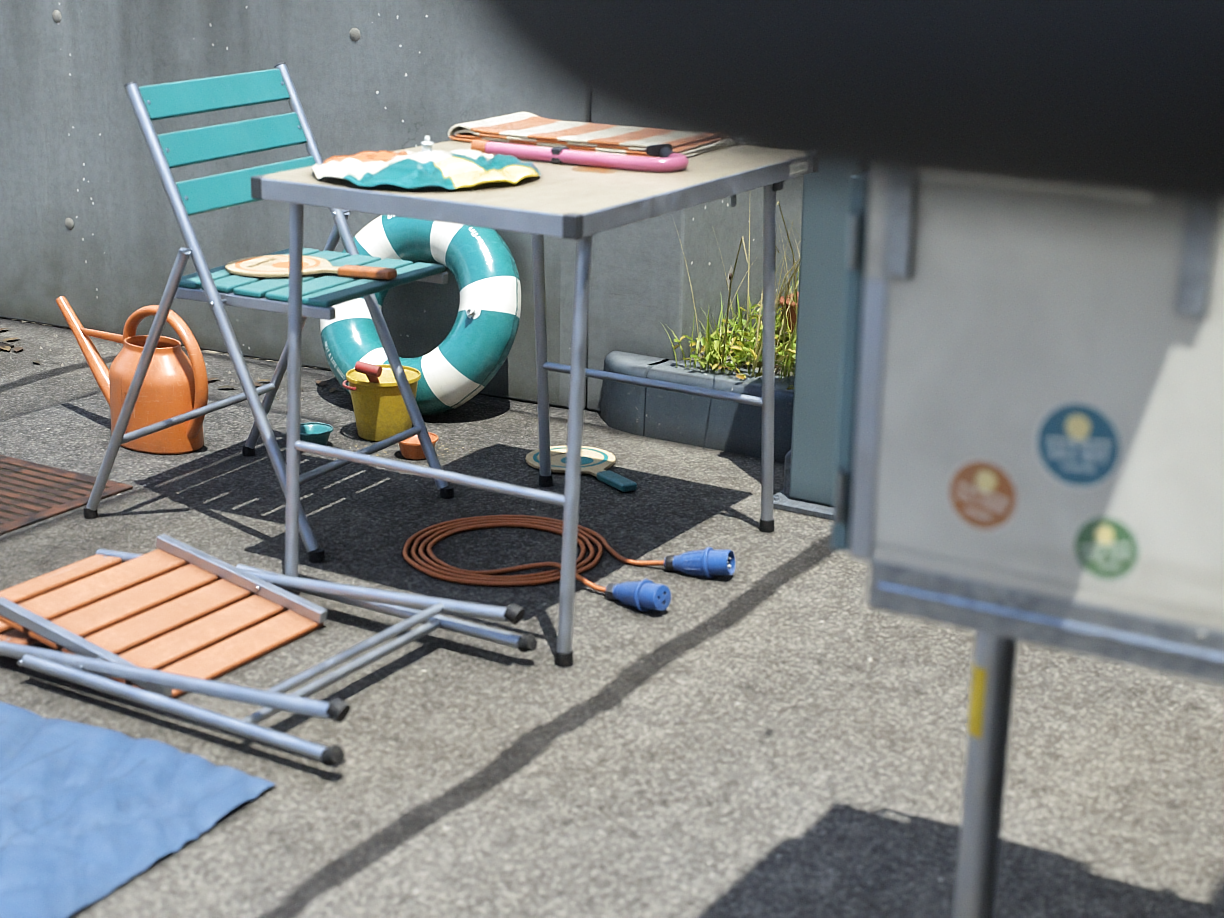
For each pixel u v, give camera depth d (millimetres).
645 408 4171
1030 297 1516
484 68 4264
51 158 4928
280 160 4588
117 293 4935
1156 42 268
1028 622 1583
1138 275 1467
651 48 314
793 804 2549
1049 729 2785
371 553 3448
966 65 285
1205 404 1464
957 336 1555
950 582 1611
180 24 4629
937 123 295
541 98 4216
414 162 3025
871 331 1592
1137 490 1508
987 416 1558
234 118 4622
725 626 3145
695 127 323
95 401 4381
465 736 2732
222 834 2443
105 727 2738
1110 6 269
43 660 2844
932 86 290
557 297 4322
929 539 1612
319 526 3583
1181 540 1499
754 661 3008
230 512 3651
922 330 1570
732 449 4078
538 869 2373
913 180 309
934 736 2757
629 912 2278
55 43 4828
